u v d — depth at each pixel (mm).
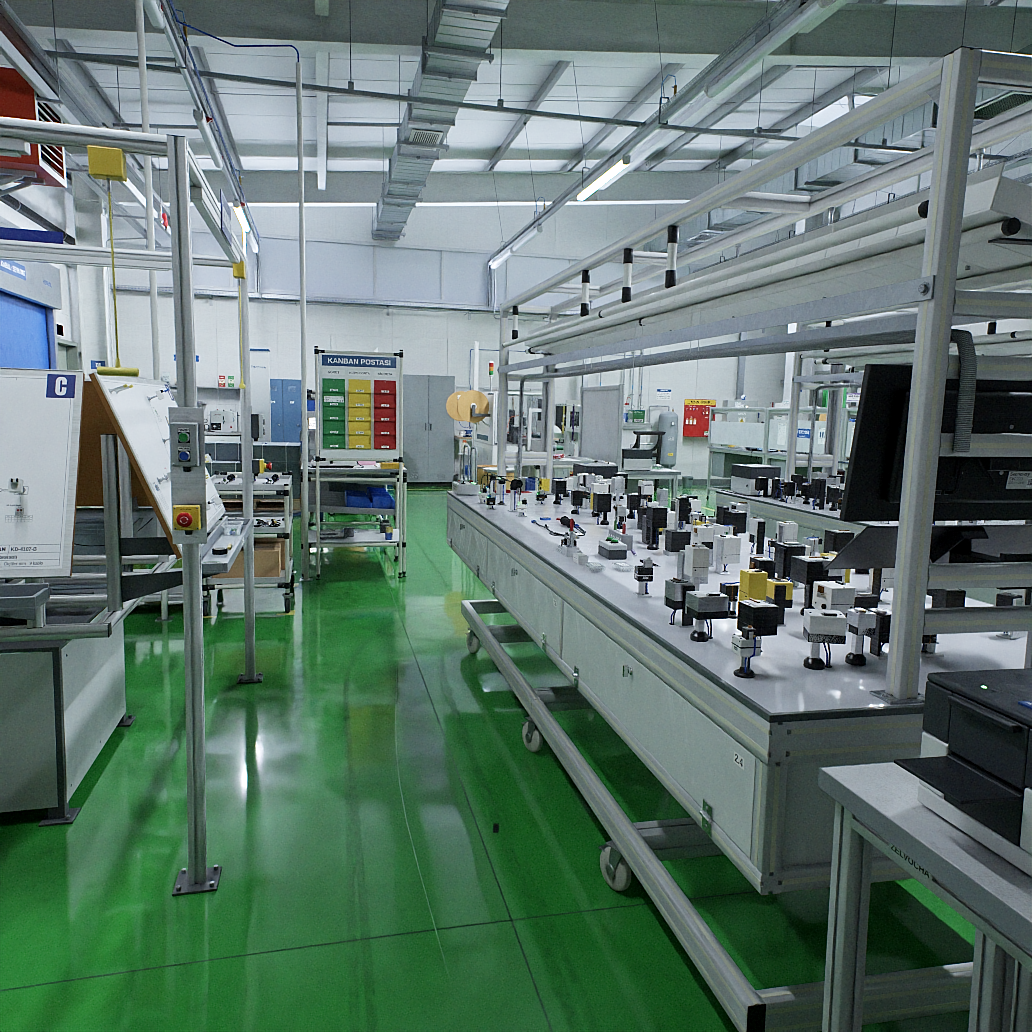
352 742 3518
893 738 1522
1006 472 1644
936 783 997
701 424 16155
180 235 2238
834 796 1210
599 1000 2036
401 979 2092
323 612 5682
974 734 1035
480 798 3043
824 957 2223
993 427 1605
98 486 3884
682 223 2500
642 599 2311
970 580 1539
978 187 1549
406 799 3023
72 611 3150
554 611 2801
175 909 2361
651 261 3171
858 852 1219
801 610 2178
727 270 2180
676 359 2754
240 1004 2001
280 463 10488
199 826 2450
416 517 10607
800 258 2092
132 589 2801
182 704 3921
